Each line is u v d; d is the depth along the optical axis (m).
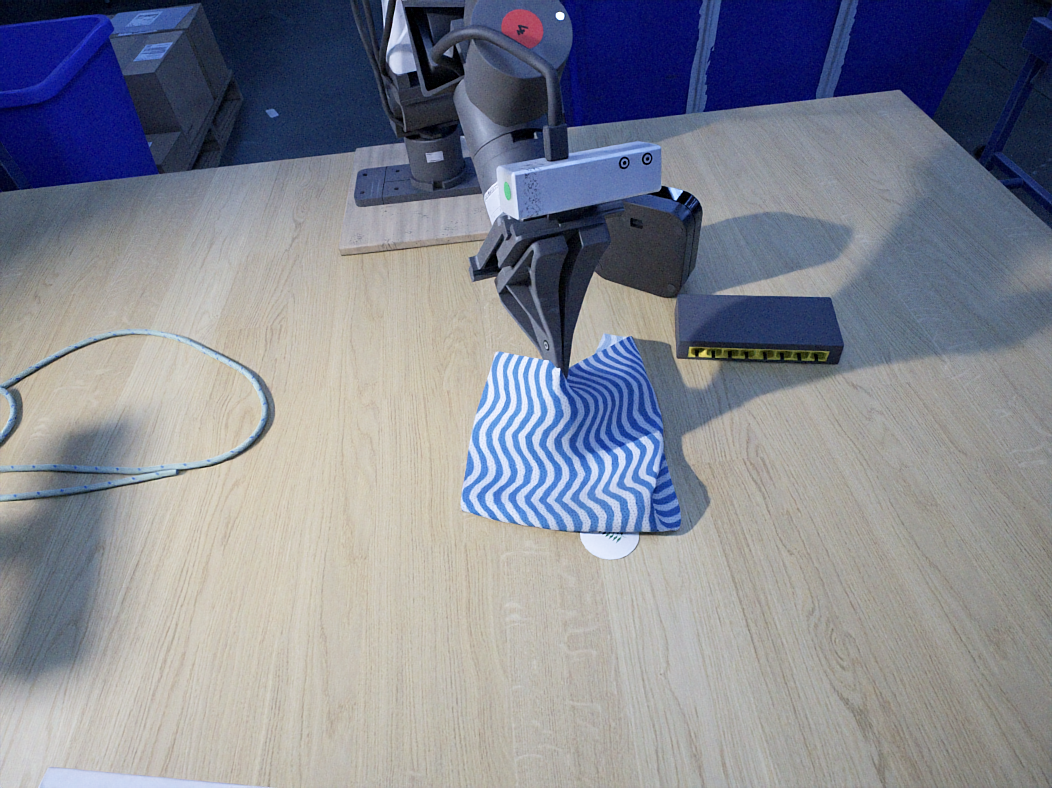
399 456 0.533
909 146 0.785
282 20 3.817
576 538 0.472
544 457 0.505
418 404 0.570
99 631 0.452
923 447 0.500
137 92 2.361
